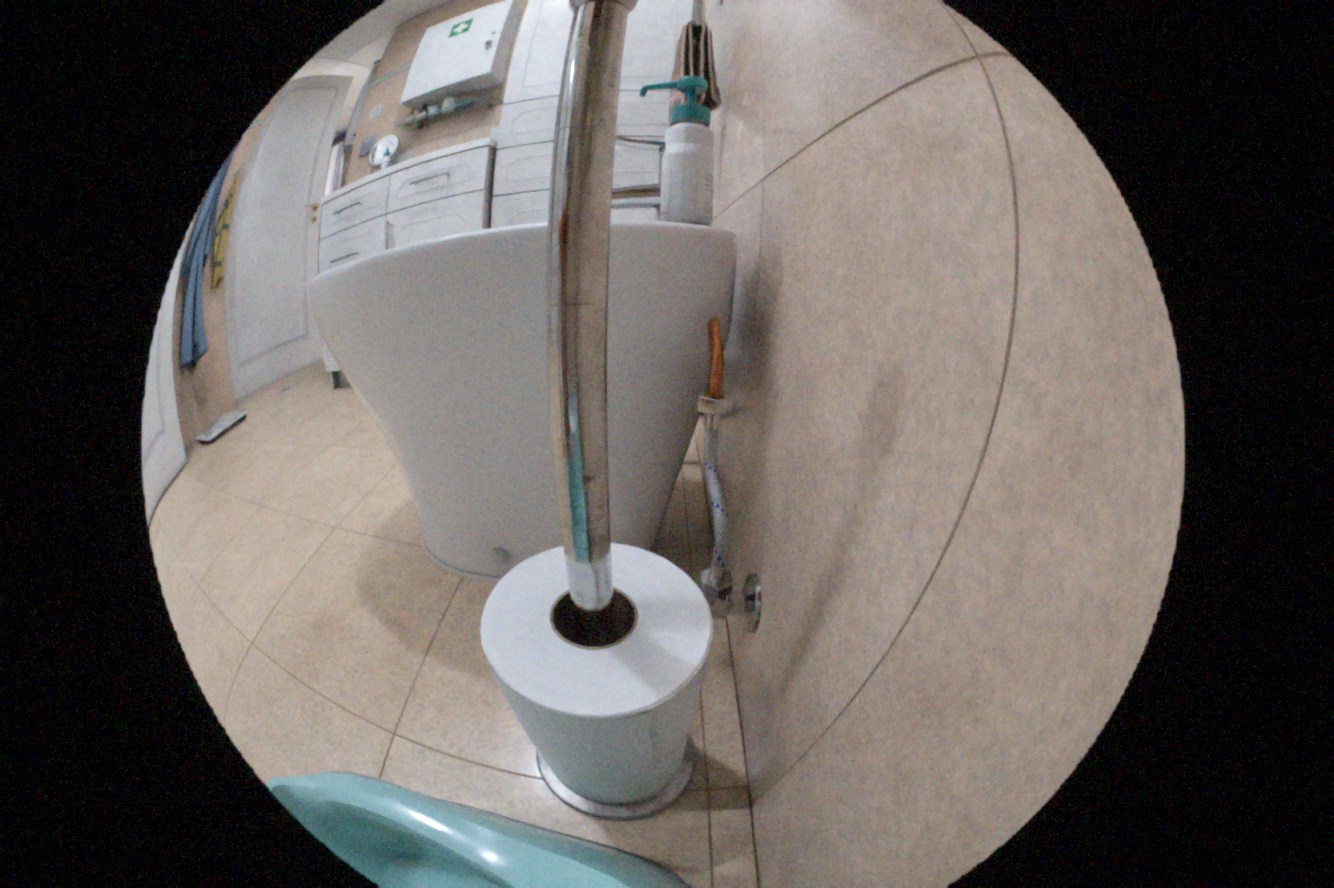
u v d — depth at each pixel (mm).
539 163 932
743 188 384
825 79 136
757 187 322
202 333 590
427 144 1119
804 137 189
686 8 646
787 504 259
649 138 909
